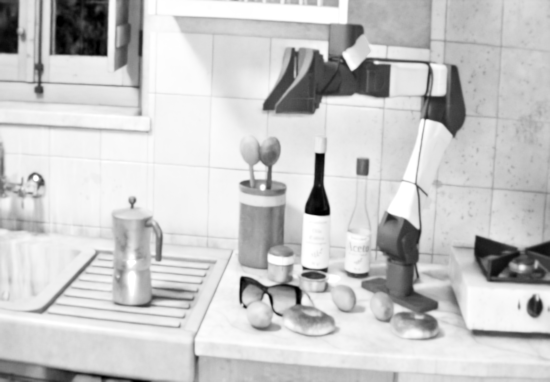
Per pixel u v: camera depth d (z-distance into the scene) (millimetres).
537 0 2019
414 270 1998
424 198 1846
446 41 2055
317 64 1581
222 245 2179
